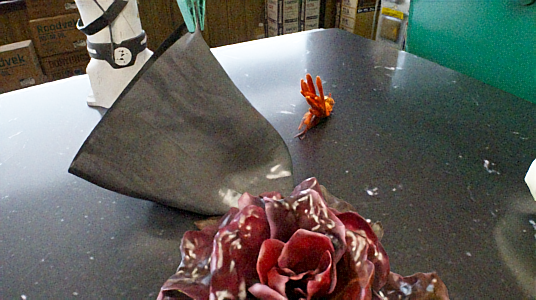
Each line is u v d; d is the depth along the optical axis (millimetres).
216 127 369
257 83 734
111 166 358
